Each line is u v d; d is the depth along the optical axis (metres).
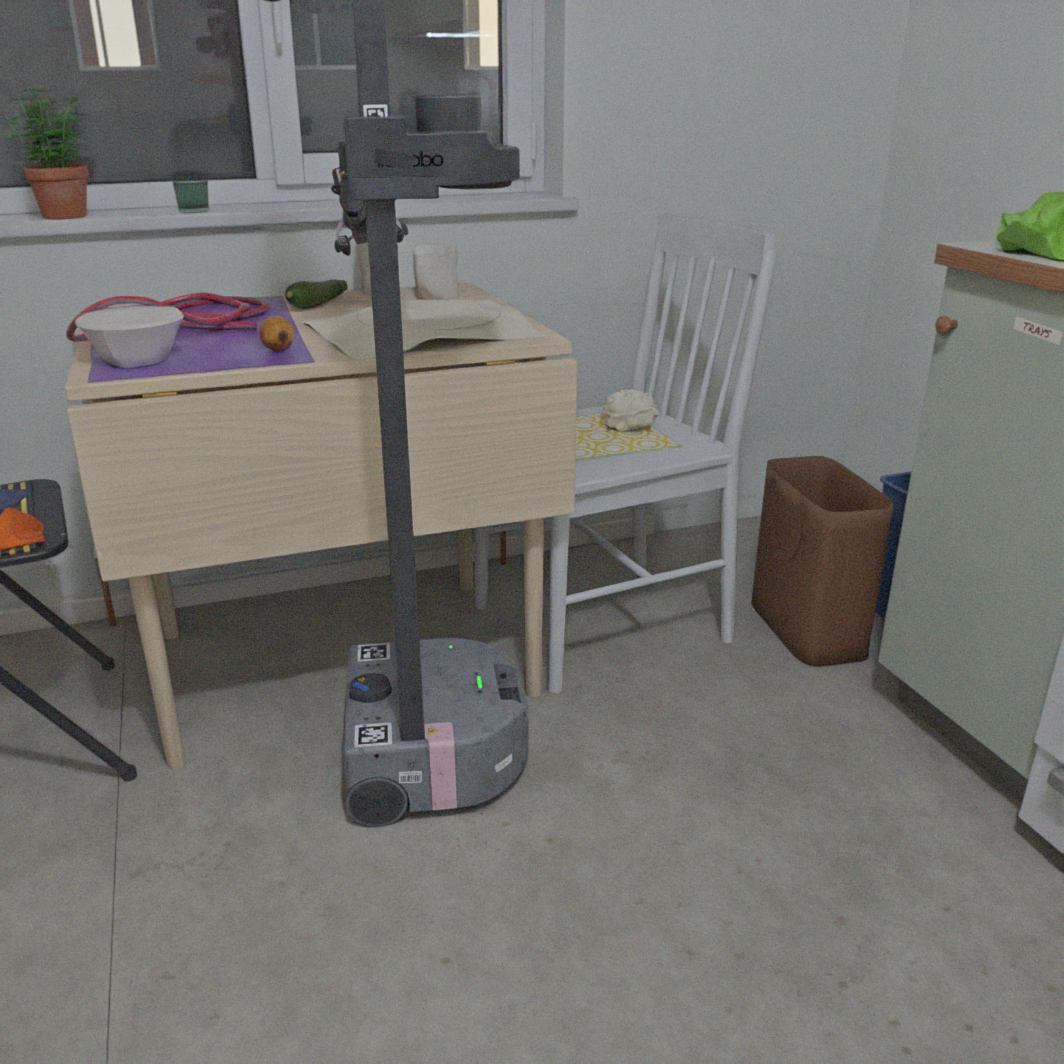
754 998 1.315
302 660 2.103
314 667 2.077
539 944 1.401
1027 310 1.437
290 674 2.053
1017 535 1.517
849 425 2.783
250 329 1.730
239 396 1.471
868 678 2.030
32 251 1.928
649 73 2.192
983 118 2.172
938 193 2.335
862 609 2.030
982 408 1.549
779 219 2.447
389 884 1.508
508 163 1.269
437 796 1.615
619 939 1.409
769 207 2.425
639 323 2.434
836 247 2.535
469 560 2.360
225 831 1.617
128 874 1.528
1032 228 1.423
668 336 2.476
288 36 2.011
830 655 2.062
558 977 1.348
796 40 2.275
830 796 1.692
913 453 2.551
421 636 2.194
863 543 1.960
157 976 1.350
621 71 2.170
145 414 1.436
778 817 1.644
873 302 2.615
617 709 1.933
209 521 1.533
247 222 2.011
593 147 2.218
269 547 1.584
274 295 2.117
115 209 2.055
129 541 1.504
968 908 1.457
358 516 1.614
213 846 1.585
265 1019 1.287
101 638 2.189
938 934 1.412
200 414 1.462
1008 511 1.528
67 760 1.789
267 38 2.000
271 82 2.035
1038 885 1.497
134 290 2.019
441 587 2.409
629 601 2.340
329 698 1.971
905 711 1.921
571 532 2.599
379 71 1.166
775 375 2.631
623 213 2.305
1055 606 1.466
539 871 1.533
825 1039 1.256
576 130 2.190
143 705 1.950
